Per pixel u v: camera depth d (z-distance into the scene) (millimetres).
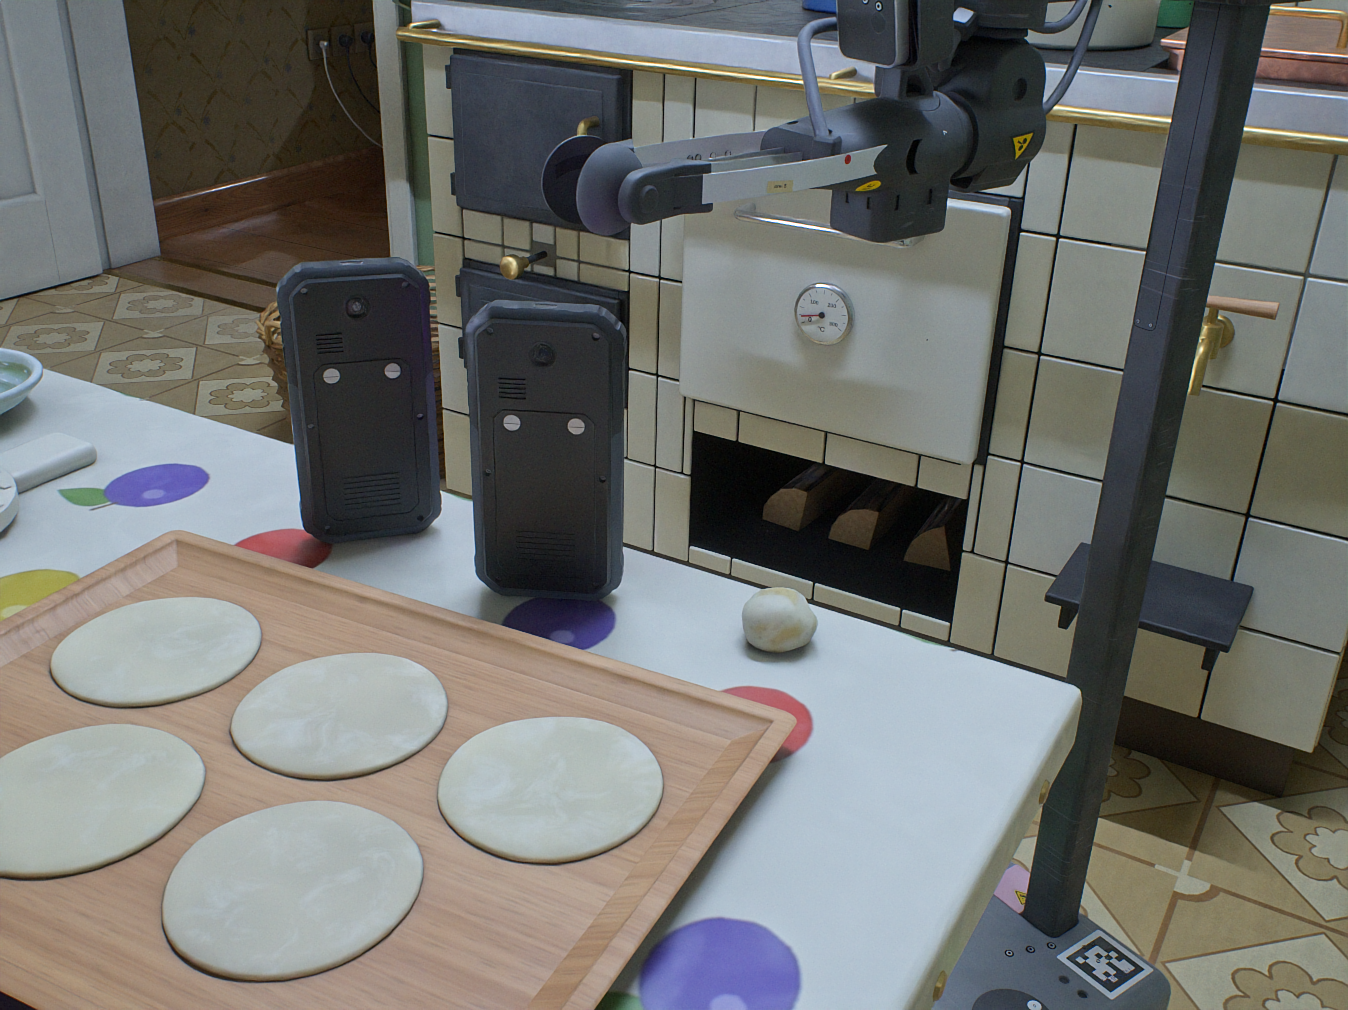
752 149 691
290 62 4017
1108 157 1463
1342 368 1422
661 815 444
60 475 673
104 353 2953
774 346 1723
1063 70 1442
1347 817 1655
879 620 1844
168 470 684
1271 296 1432
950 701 519
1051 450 1620
